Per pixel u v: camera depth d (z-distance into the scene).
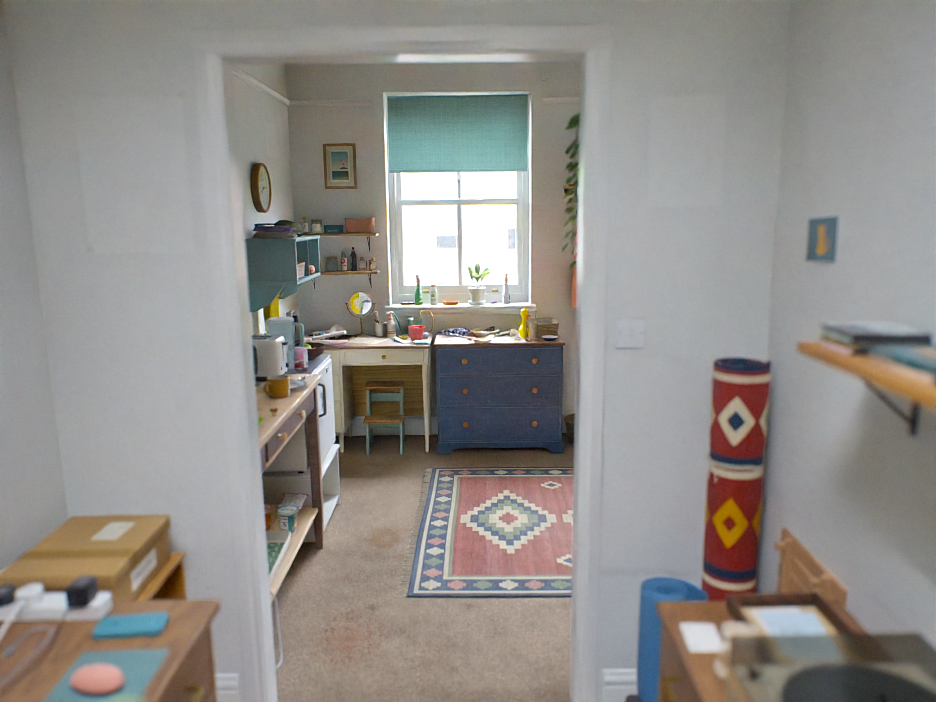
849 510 1.654
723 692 1.336
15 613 1.557
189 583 2.235
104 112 1.967
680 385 2.121
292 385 3.161
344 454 4.913
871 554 1.565
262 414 2.723
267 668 2.313
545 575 3.231
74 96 1.958
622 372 2.113
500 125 4.970
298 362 3.468
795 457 1.927
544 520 3.810
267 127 4.411
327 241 5.077
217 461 2.159
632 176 2.006
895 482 1.473
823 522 1.777
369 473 4.546
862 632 1.521
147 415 2.131
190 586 2.237
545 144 4.958
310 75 4.865
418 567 3.317
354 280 5.131
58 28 1.925
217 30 1.912
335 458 4.020
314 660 2.640
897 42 1.448
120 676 1.326
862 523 1.600
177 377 2.109
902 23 1.431
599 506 2.175
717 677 1.379
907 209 1.422
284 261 3.932
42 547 1.914
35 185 2.003
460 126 4.970
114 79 1.950
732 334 2.093
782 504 2.011
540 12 1.923
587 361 2.095
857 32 1.596
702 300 2.073
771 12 1.926
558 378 4.802
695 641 1.493
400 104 4.941
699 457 2.164
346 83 4.876
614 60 1.947
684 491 2.185
